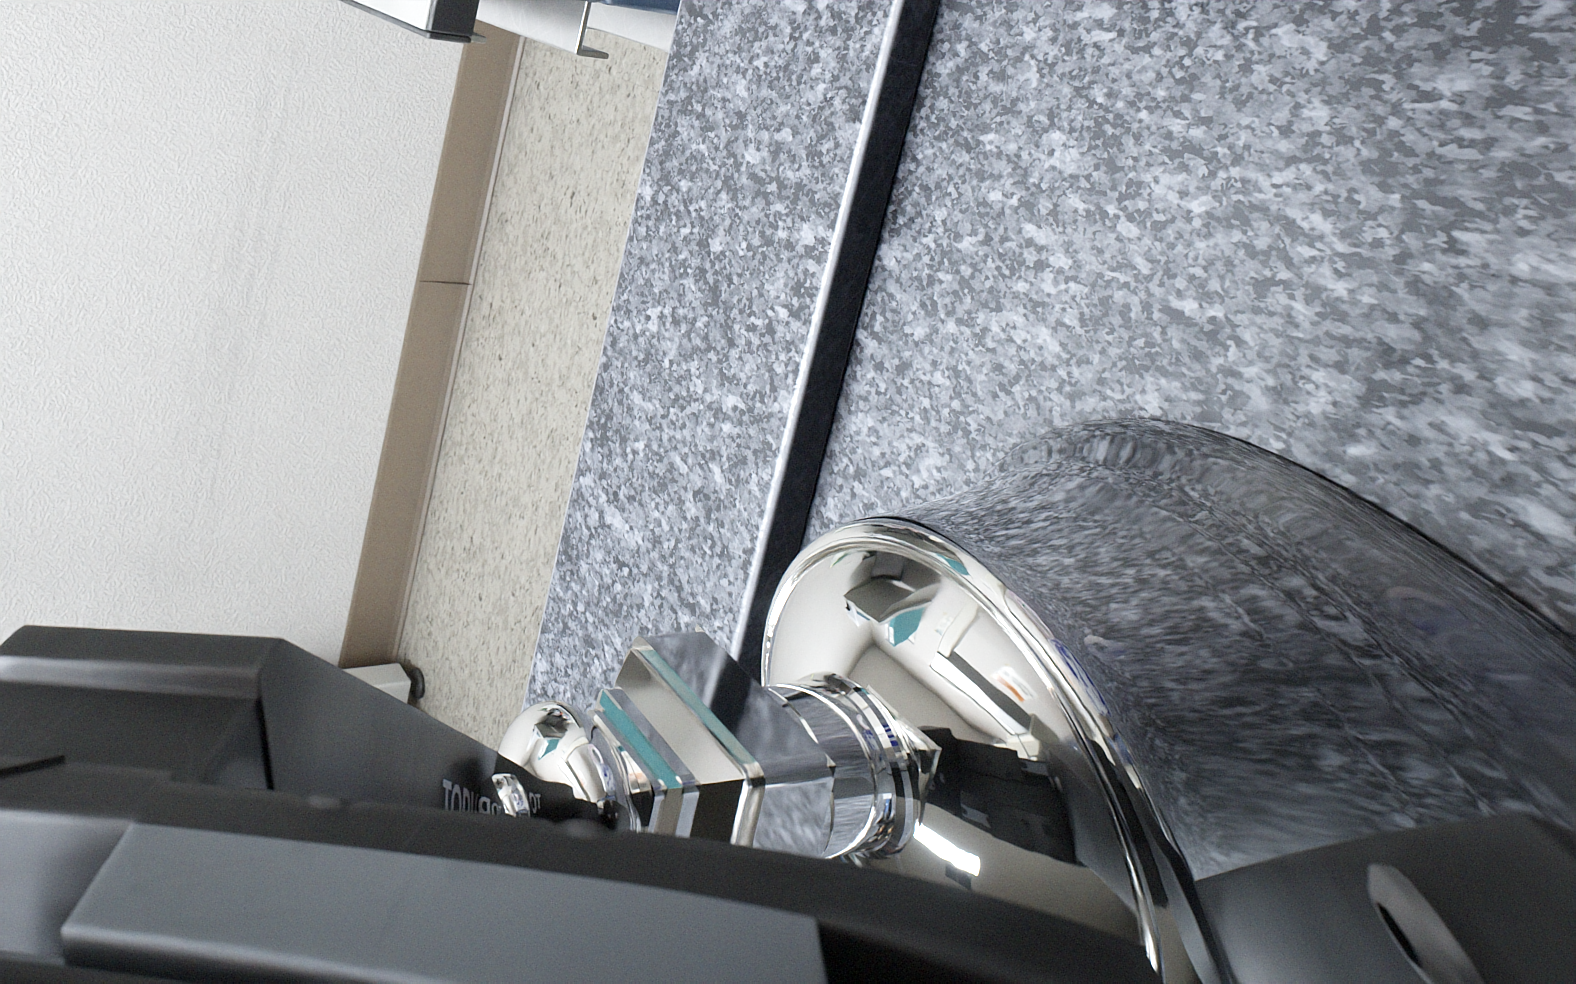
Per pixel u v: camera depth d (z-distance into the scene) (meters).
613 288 1.600
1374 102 0.185
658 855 0.069
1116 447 0.199
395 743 0.122
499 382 1.814
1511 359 0.173
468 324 1.908
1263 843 0.149
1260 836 0.149
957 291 0.239
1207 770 0.150
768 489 0.260
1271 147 0.194
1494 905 0.083
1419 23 0.182
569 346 1.670
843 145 0.253
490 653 1.758
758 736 0.145
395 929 0.066
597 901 0.066
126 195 1.657
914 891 0.065
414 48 1.790
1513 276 0.173
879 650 0.164
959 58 0.244
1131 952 0.063
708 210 0.286
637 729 0.148
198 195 1.699
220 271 1.736
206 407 1.771
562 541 0.321
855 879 0.066
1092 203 0.217
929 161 0.248
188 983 0.065
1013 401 0.226
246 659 0.097
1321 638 0.166
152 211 1.677
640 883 0.067
